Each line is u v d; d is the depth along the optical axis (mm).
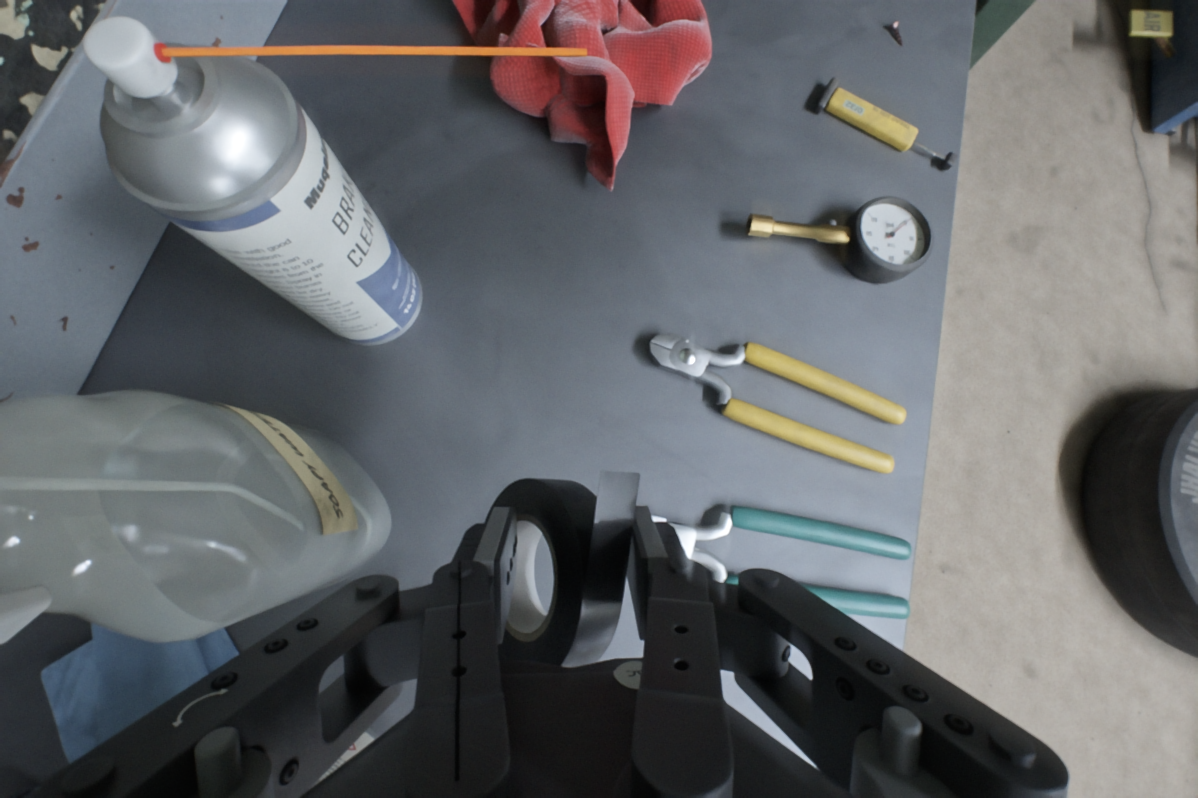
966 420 1281
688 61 348
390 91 370
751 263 354
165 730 71
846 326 347
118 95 159
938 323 352
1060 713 1135
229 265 333
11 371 269
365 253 247
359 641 98
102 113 166
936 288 358
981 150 1471
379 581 108
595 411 324
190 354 318
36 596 113
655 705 67
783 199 367
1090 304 1376
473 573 115
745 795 63
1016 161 1469
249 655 87
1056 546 1220
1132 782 1110
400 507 305
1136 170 1487
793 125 382
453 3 390
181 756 68
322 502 218
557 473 314
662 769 57
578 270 346
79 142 271
